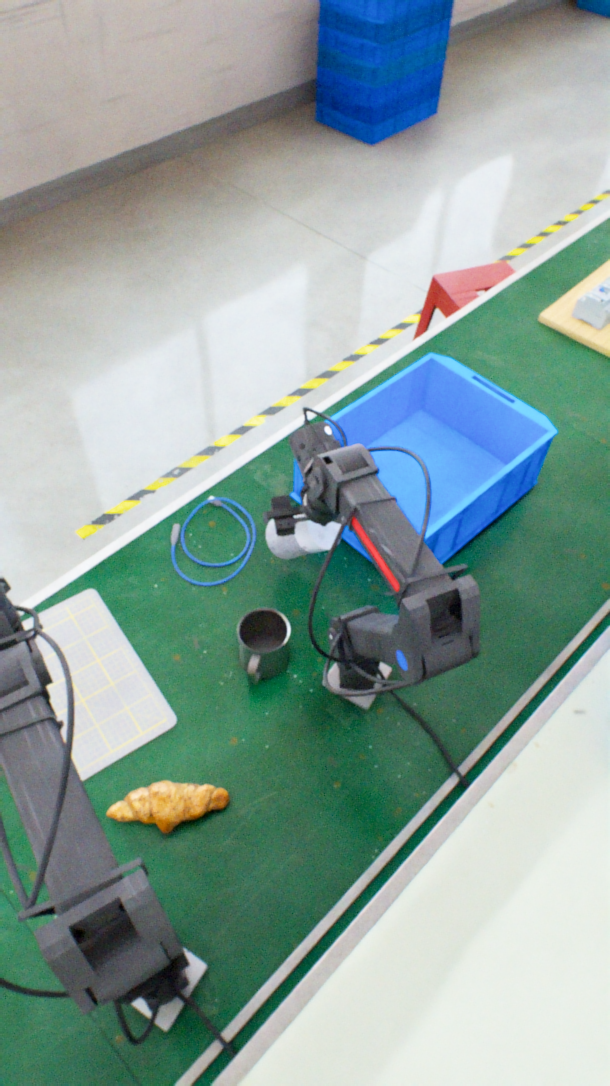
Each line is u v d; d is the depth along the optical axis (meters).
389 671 1.183
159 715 1.135
